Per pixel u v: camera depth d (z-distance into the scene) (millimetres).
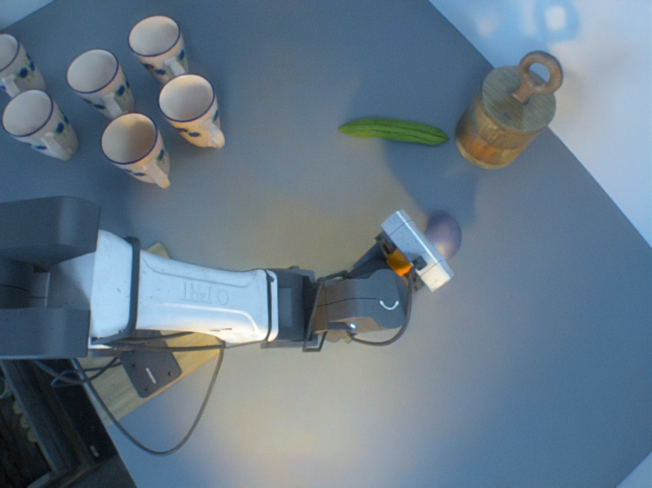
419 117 727
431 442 581
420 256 414
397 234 425
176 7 796
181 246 659
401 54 765
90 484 1359
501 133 592
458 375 607
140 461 570
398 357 614
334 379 605
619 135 604
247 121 722
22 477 1202
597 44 551
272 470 569
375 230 668
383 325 367
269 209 677
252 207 678
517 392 600
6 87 631
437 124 724
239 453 575
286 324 387
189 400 595
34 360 348
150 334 589
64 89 742
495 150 635
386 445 579
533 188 691
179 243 660
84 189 685
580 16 549
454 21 777
